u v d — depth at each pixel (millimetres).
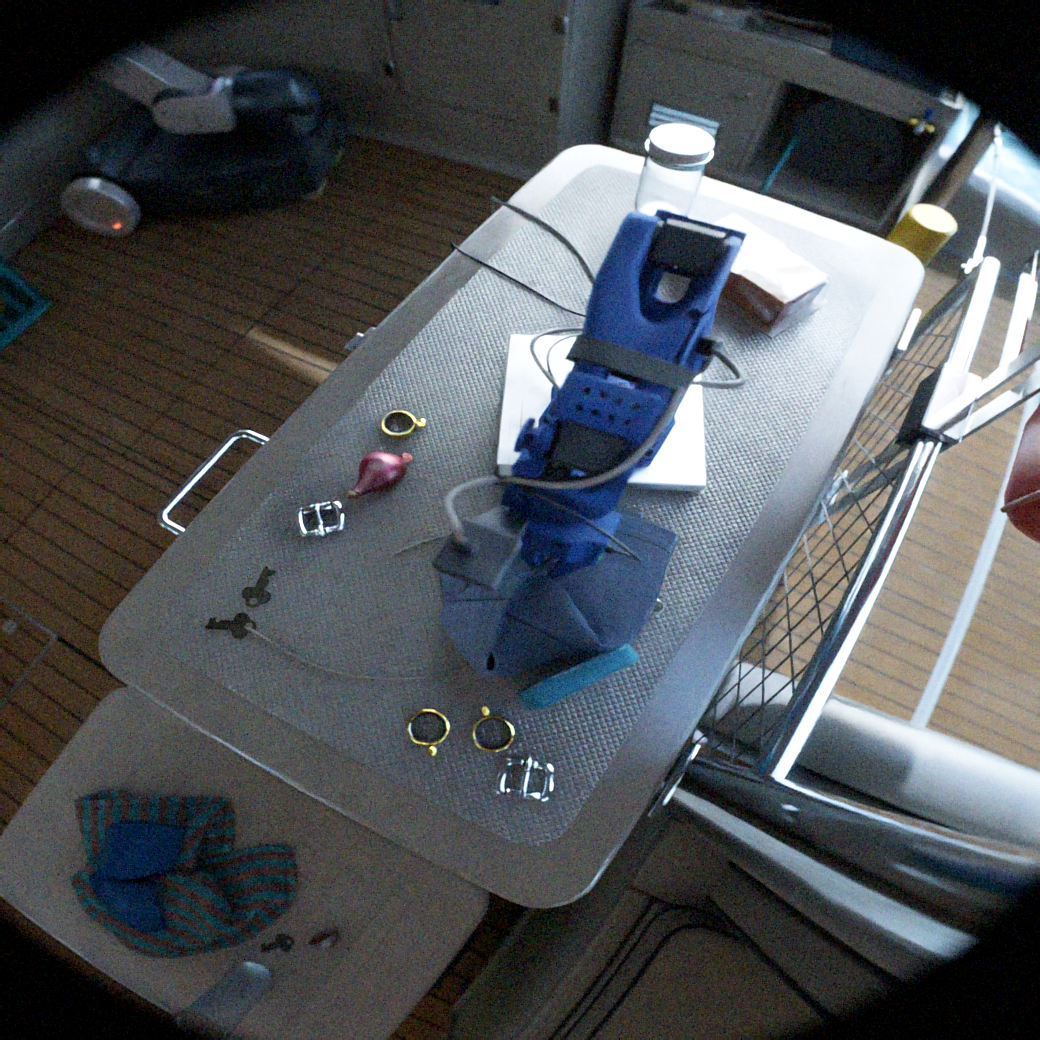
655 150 514
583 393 291
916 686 1247
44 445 1223
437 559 312
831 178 1375
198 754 660
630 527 467
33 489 1184
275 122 1270
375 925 590
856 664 1269
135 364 1297
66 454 1214
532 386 515
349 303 1347
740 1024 458
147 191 1353
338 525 480
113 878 551
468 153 1523
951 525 1386
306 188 1398
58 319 1358
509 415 505
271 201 1415
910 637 1288
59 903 590
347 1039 540
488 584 306
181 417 1241
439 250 1405
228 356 1298
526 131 1374
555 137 1356
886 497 1416
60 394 1272
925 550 1364
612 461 306
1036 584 1575
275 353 1298
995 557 1608
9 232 1403
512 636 422
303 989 563
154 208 1415
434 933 588
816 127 1263
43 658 1052
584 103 1338
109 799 630
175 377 1280
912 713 1226
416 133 1531
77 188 1274
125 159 1324
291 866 609
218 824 623
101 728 670
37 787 644
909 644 1282
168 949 548
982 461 1450
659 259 287
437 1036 814
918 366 1561
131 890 528
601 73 1305
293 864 610
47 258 1444
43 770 975
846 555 1363
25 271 1429
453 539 297
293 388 1262
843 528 1388
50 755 985
